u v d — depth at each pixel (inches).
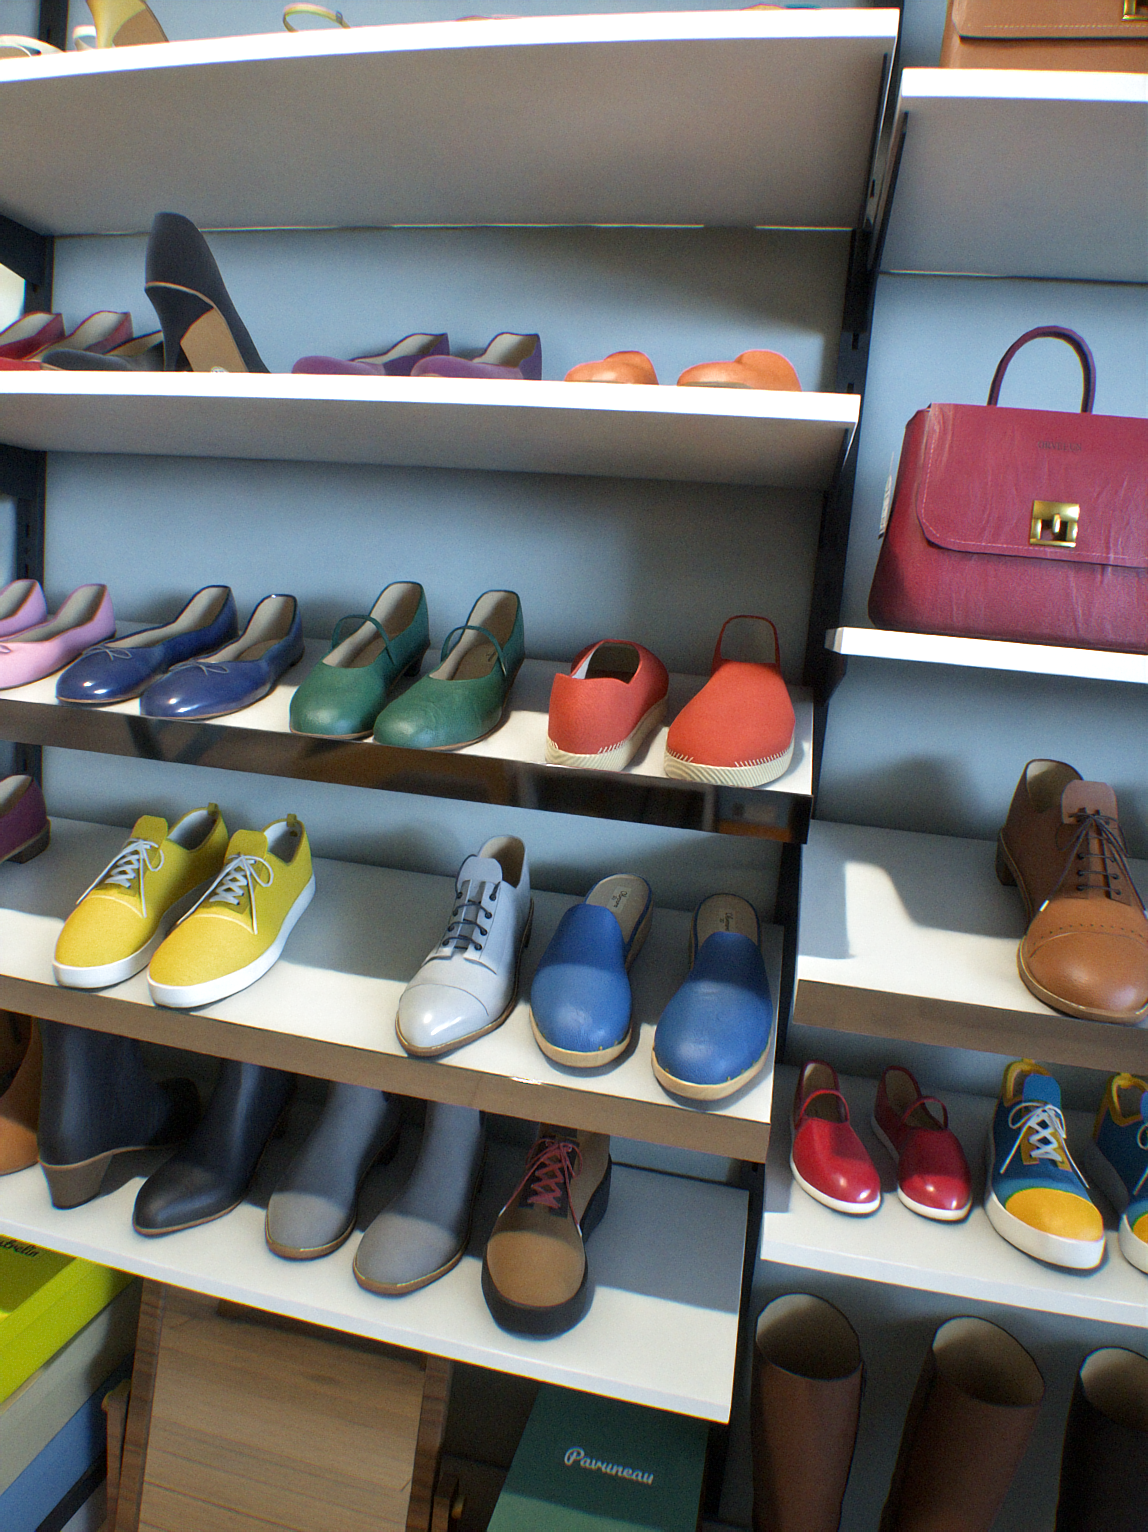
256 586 45.19
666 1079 30.80
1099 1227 29.00
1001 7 27.58
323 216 40.52
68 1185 36.93
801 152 31.53
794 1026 42.43
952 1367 40.15
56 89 30.61
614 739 30.03
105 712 32.29
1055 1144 31.50
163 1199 36.53
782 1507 36.99
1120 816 38.49
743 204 36.04
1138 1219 29.53
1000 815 39.48
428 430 33.14
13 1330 40.18
